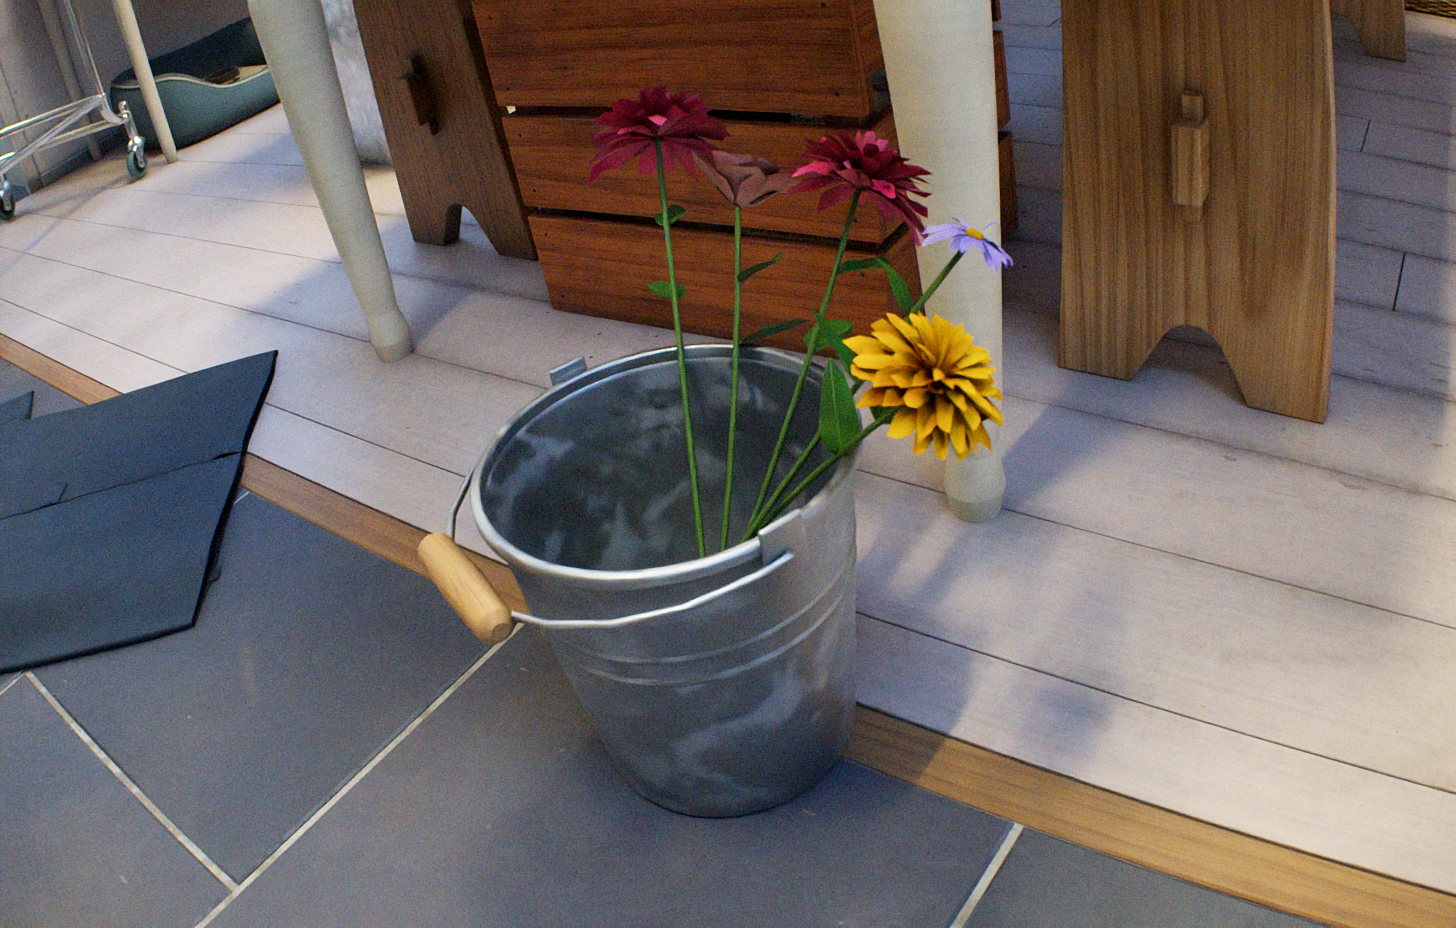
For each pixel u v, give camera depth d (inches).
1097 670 27.40
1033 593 30.14
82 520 41.27
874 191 23.71
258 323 55.00
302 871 26.13
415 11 49.02
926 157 26.34
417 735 29.69
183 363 53.00
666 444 27.96
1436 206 44.50
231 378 49.16
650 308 45.84
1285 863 21.43
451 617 33.57
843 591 23.67
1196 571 29.49
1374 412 33.44
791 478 24.05
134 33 82.54
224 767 29.54
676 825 25.94
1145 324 35.71
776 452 25.22
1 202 89.99
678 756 24.23
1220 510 31.28
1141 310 35.51
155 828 27.82
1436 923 18.92
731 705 23.04
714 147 26.94
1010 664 28.21
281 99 41.19
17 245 82.00
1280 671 25.91
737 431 27.55
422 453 41.57
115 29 99.95
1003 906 22.43
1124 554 30.65
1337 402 34.27
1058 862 23.05
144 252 70.02
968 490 32.23
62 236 79.86
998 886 22.89
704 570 20.21
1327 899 20.35
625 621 20.17
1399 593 26.93
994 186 27.04
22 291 70.67
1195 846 22.47
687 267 43.37
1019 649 28.56
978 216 27.14
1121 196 33.64
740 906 23.73
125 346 56.77
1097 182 33.88
